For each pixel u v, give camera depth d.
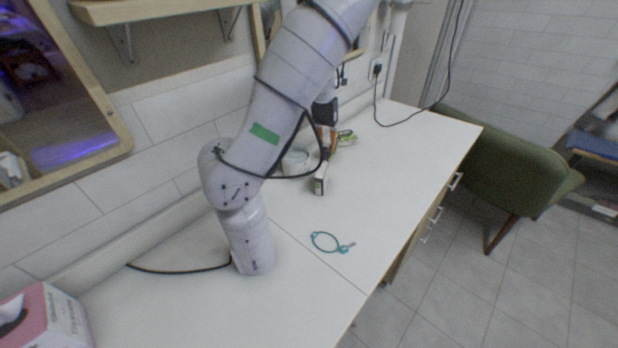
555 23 1.537
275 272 0.566
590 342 1.147
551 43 1.592
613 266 1.420
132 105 0.468
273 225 0.667
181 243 0.632
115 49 0.415
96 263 0.532
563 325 1.203
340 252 0.597
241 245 0.475
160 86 0.490
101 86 0.422
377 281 0.544
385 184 0.776
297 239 0.631
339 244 0.617
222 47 0.550
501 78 1.857
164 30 0.455
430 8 1.797
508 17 1.663
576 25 1.485
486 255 1.489
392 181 0.786
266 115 0.316
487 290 1.338
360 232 0.642
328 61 0.301
